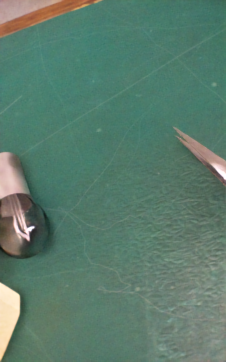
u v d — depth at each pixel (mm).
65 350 203
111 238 214
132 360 196
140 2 249
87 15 254
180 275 202
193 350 191
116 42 244
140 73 236
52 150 234
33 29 260
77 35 251
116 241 213
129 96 233
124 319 202
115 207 218
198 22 238
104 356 199
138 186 218
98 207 219
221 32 233
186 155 218
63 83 244
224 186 209
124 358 197
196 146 206
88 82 241
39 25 260
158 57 236
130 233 213
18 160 226
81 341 203
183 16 241
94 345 201
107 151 227
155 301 201
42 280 215
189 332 194
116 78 238
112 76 239
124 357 197
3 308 193
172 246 207
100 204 220
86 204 221
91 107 236
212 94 224
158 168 219
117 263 210
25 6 1263
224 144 215
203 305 196
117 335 200
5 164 219
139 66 237
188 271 202
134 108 231
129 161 223
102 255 212
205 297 197
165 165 218
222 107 221
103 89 238
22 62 254
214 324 193
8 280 218
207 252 202
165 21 242
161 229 210
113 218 216
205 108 222
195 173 214
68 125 236
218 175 210
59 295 211
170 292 201
